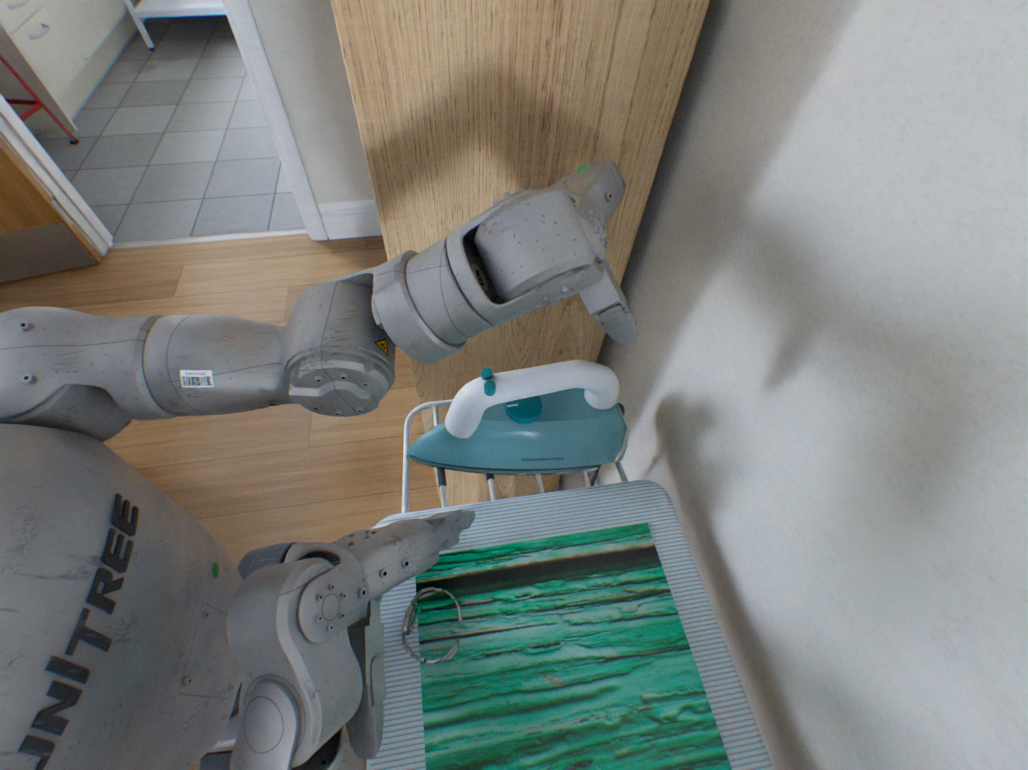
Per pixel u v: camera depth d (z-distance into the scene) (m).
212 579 0.371
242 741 0.248
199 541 0.363
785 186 0.353
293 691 0.248
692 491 0.550
